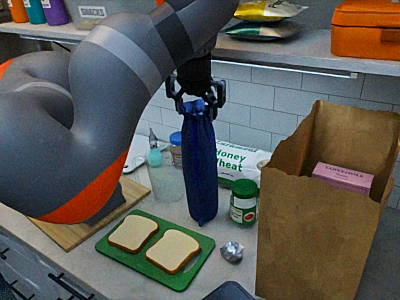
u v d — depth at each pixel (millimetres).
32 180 408
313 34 742
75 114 502
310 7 778
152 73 488
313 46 656
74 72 465
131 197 989
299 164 729
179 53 508
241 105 1013
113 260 806
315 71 608
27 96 483
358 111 675
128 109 477
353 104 822
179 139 1069
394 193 875
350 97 817
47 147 416
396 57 540
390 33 521
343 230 496
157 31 476
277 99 934
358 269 510
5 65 731
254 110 995
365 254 489
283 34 670
